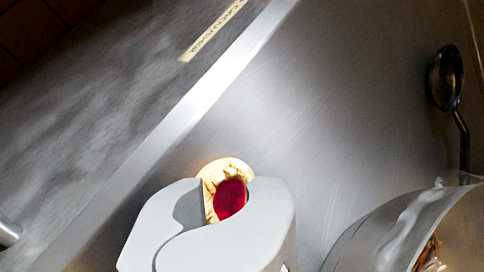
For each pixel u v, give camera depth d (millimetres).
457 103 499
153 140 286
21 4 973
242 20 382
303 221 367
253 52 303
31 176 390
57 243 256
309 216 371
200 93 299
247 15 384
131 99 392
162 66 411
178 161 272
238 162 292
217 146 291
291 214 185
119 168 284
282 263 166
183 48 416
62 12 1034
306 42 336
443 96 502
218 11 440
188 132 274
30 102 622
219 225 177
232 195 290
